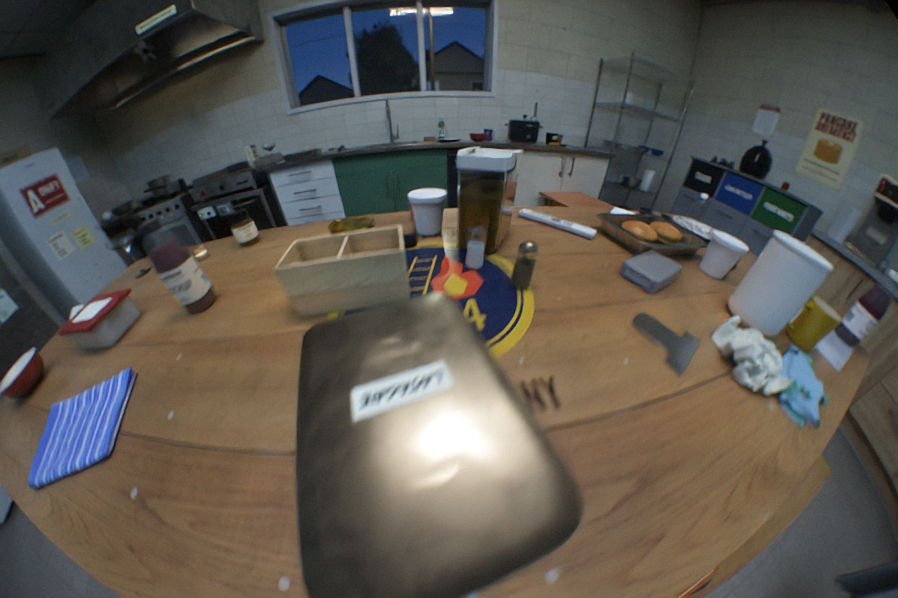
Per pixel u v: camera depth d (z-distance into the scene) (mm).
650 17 1104
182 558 116
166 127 1439
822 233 562
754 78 807
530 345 305
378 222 685
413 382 199
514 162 399
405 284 358
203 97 1384
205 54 1131
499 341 313
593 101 1735
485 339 317
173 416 225
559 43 1420
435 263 478
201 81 1286
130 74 959
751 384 200
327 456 155
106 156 1318
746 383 207
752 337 245
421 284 422
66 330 252
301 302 346
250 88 1456
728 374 232
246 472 189
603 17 1204
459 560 107
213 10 664
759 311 258
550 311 355
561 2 1167
